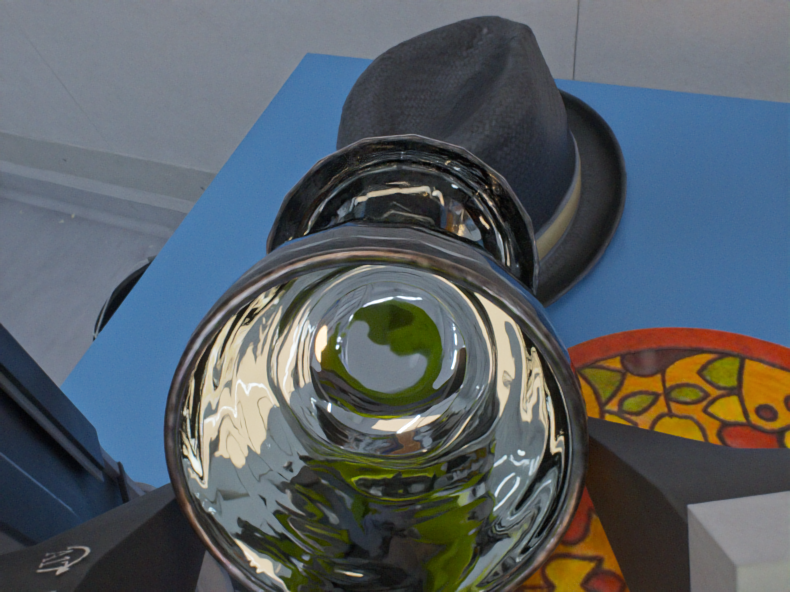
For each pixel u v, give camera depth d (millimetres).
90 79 1312
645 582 95
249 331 142
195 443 119
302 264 100
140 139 1440
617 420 172
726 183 450
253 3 952
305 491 148
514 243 253
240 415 143
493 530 130
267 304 144
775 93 741
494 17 433
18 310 1754
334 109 589
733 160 461
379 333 165
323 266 100
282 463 150
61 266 1823
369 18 888
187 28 1058
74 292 1751
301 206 252
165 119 1326
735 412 167
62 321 1697
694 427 167
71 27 1186
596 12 746
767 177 446
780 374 170
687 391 173
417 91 414
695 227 434
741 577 64
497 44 423
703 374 175
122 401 445
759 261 409
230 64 1092
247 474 137
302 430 161
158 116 1327
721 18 694
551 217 423
